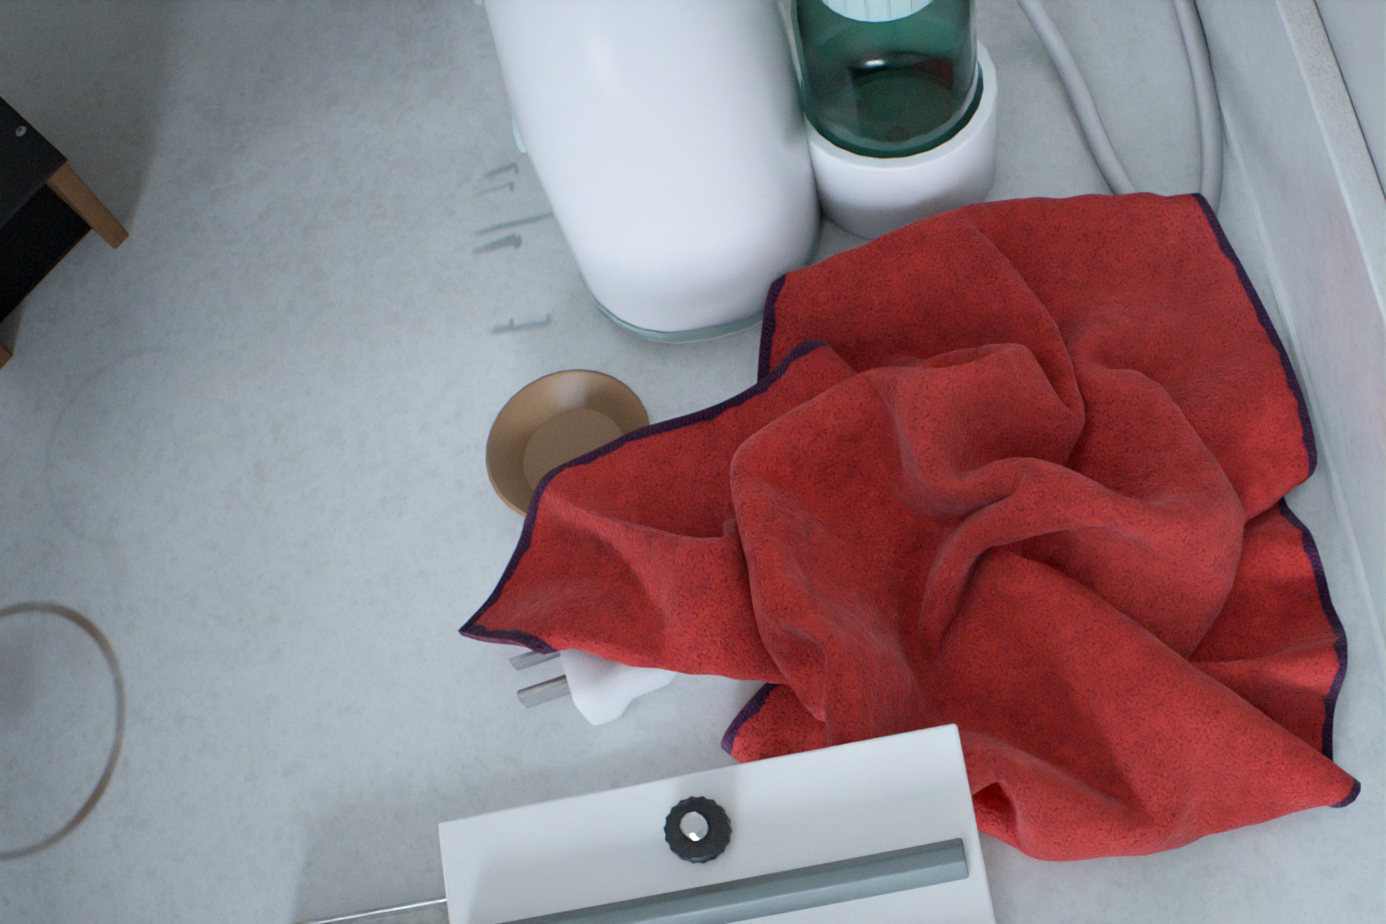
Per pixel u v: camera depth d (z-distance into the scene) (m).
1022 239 0.507
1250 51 0.492
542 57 0.381
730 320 0.502
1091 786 0.462
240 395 0.509
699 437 0.496
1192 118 0.539
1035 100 0.540
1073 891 0.469
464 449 0.504
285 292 0.519
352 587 0.491
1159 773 0.450
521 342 0.514
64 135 0.539
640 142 0.410
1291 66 0.453
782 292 0.492
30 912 0.462
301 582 0.492
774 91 0.431
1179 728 0.448
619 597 0.464
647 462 0.486
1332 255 0.457
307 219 0.527
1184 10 0.543
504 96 0.540
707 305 0.490
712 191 0.437
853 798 0.384
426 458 0.503
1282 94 0.469
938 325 0.500
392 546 0.495
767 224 0.469
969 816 0.383
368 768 0.476
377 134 0.537
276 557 0.494
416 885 0.467
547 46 0.377
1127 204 0.511
